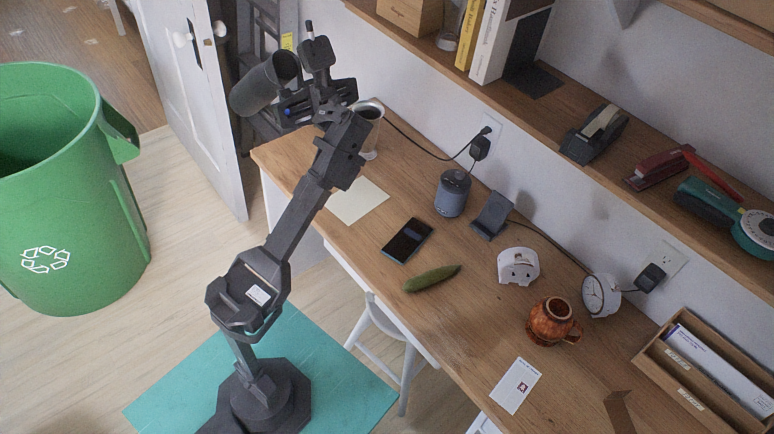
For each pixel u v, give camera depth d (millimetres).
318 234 1985
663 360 1091
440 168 1492
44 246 1530
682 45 869
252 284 743
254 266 744
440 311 1162
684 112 919
